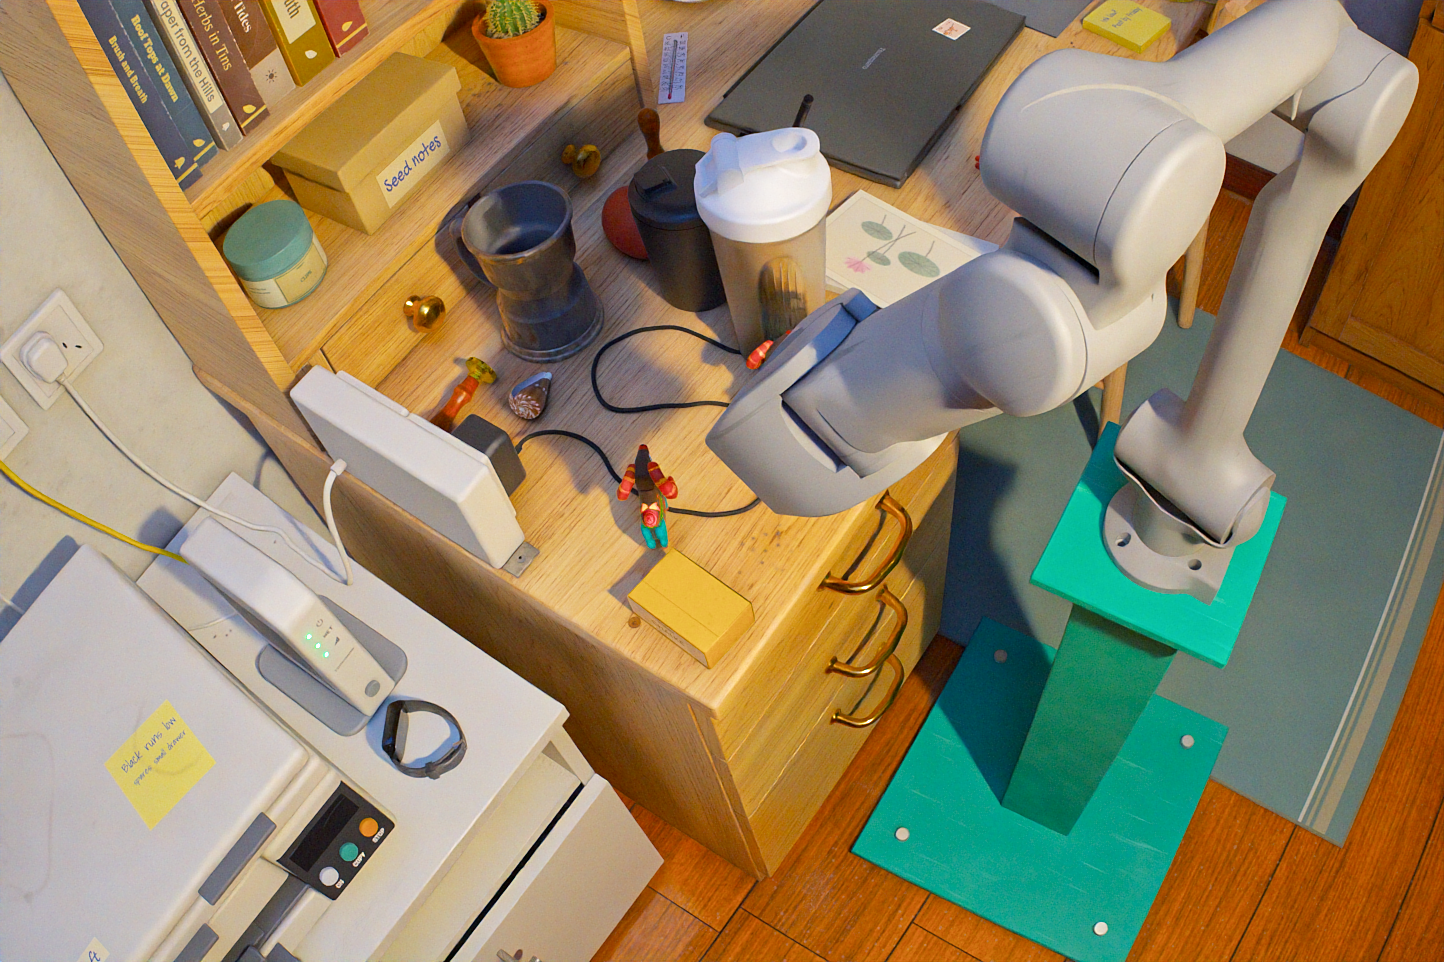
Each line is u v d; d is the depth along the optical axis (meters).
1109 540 0.873
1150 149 0.346
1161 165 0.344
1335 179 0.517
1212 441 0.732
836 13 1.191
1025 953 1.367
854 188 1.062
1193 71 0.385
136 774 0.758
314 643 0.855
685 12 1.252
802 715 1.139
